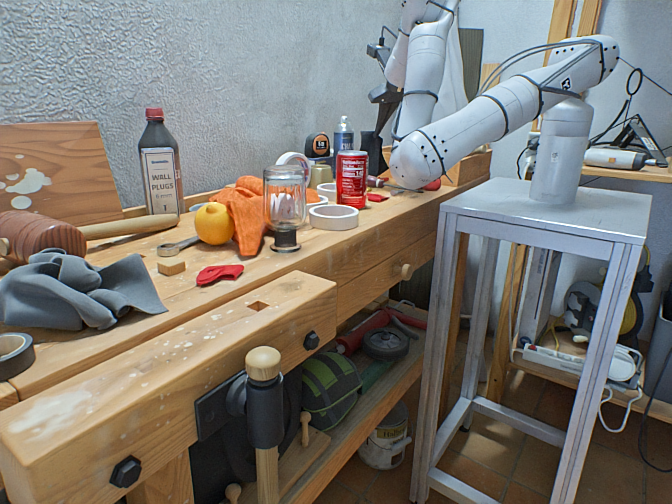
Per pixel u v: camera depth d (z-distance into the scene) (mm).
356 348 1191
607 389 1362
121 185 908
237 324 454
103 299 449
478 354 1355
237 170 1160
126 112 883
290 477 793
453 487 1103
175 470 521
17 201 721
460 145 727
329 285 548
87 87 815
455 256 951
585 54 784
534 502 1223
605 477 1308
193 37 971
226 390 417
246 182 846
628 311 1459
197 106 1018
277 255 646
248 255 643
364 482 1273
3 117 718
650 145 1277
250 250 627
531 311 1513
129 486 342
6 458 311
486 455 1376
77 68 793
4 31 695
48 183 757
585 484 1283
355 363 1158
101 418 323
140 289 498
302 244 694
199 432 400
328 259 694
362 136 1131
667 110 1472
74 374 390
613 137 1578
